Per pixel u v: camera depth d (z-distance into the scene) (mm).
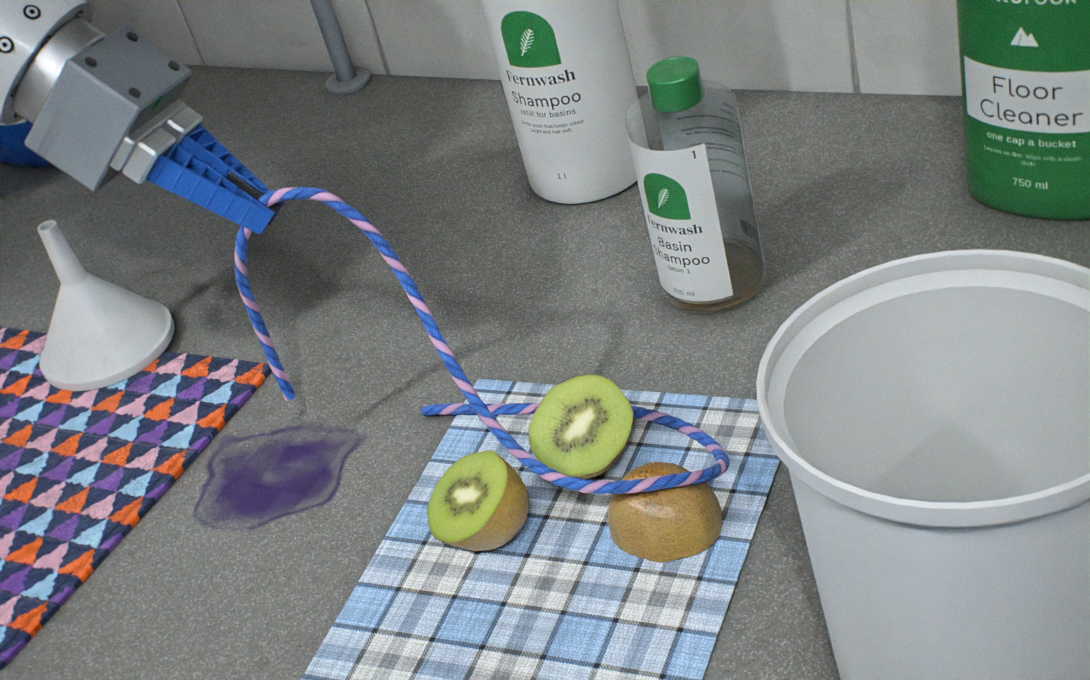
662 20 1144
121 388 1015
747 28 1115
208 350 1034
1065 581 572
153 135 799
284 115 1279
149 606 851
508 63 1016
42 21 780
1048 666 599
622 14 1157
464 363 956
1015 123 901
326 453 919
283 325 1037
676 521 772
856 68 1098
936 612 586
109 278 1137
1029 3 851
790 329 640
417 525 848
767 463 822
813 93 1109
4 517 938
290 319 1040
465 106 1219
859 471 695
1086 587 579
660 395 886
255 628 818
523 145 1063
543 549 811
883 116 1064
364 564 836
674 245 910
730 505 804
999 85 893
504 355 953
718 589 761
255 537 875
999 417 685
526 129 1045
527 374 933
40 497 945
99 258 1164
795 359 637
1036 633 586
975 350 668
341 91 1282
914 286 655
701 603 756
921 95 1073
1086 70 862
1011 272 644
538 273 1014
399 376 961
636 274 987
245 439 947
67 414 1006
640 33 1161
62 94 781
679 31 1144
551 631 765
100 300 1020
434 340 823
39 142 796
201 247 1142
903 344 669
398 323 1007
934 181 990
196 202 809
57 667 832
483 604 790
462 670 759
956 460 706
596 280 992
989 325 658
